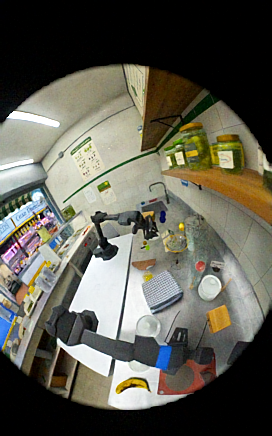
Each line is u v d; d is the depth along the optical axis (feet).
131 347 0.416
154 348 0.374
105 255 2.947
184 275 1.399
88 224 6.622
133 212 1.515
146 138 1.950
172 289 1.153
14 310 5.535
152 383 0.347
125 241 3.247
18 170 2.693
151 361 0.304
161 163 3.752
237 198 0.227
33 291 2.739
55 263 3.973
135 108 2.287
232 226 0.838
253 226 0.431
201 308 0.866
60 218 7.042
